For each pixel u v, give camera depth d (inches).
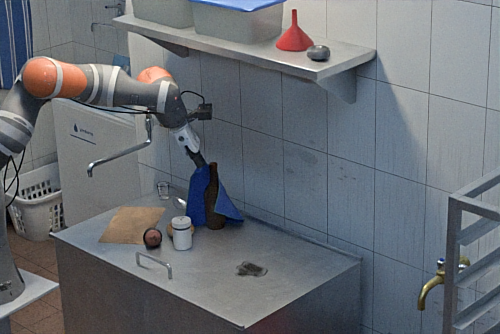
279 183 151.41
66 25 234.71
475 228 99.51
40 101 138.24
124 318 143.56
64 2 232.77
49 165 237.61
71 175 217.19
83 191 215.92
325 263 140.60
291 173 149.09
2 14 219.06
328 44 134.23
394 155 135.06
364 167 139.23
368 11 130.89
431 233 134.74
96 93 137.85
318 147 143.91
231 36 136.22
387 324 145.06
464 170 128.15
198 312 131.52
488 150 124.84
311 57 128.46
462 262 131.78
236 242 146.86
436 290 137.07
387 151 135.66
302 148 146.08
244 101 151.26
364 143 137.96
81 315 151.10
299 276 137.66
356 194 141.69
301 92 142.98
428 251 136.00
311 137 144.25
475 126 125.08
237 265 140.87
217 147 158.36
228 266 140.70
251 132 152.22
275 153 150.10
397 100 132.01
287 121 146.50
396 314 143.31
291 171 148.97
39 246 225.37
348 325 142.77
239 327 126.49
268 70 146.04
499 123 122.63
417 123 130.93
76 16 233.15
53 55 234.22
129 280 139.93
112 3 223.05
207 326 131.12
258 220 152.33
